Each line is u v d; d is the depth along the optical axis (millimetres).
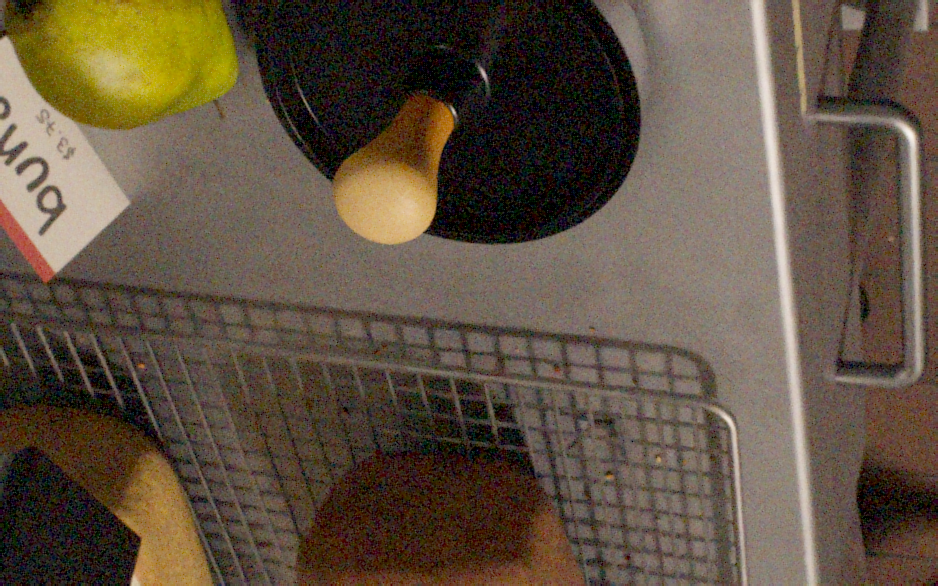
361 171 478
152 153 628
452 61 517
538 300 615
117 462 696
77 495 108
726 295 583
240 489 732
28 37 501
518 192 552
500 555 608
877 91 1124
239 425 730
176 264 668
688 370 615
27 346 743
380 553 621
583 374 635
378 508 643
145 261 673
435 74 514
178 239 657
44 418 720
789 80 536
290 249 640
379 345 662
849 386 800
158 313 694
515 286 614
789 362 596
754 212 553
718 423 629
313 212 621
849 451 817
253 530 786
